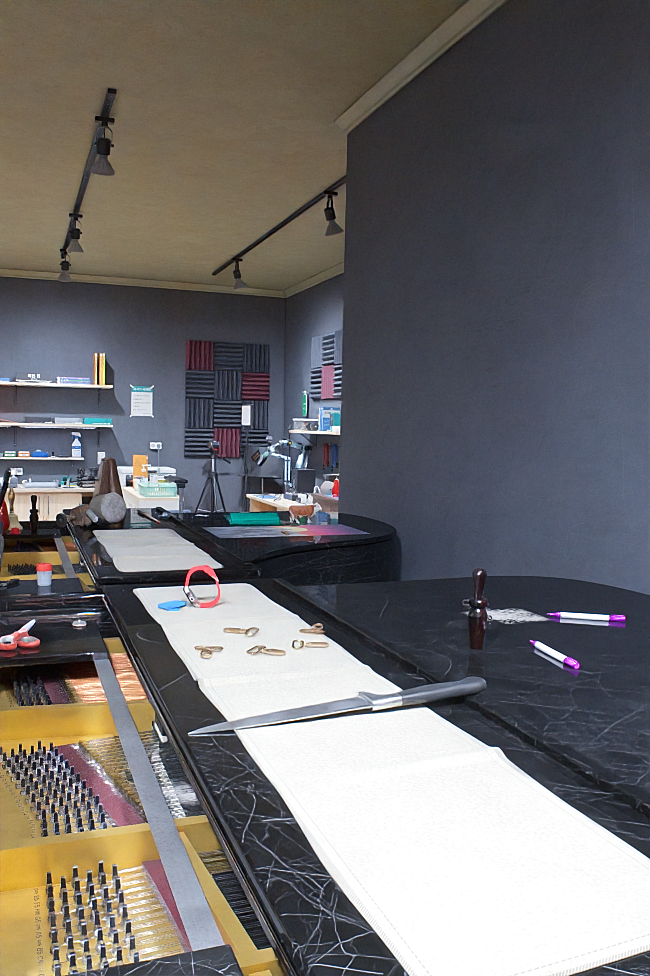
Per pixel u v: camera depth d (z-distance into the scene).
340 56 3.028
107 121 3.634
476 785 0.795
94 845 0.873
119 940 0.768
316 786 0.786
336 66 3.117
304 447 7.685
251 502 7.622
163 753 1.194
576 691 1.167
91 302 7.797
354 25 2.781
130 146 4.086
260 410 8.476
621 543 2.021
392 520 3.260
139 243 6.342
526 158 2.382
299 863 0.646
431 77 2.923
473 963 0.521
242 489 8.499
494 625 1.562
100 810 1.001
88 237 6.152
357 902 0.590
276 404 8.562
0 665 1.386
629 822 0.722
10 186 4.805
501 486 2.527
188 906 0.704
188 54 3.032
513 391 2.463
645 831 0.705
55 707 1.273
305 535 2.795
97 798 1.024
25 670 1.510
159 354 8.076
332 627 1.429
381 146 3.333
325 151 4.117
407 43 2.906
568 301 2.210
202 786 0.810
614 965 0.520
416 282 3.053
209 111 3.605
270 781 0.797
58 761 1.163
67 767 1.130
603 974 0.511
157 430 8.128
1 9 2.681
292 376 8.334
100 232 5.984
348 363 3.680
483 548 2.626
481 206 2.620
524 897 0.599
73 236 5.370
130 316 7.943
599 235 2.086
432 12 2.674
